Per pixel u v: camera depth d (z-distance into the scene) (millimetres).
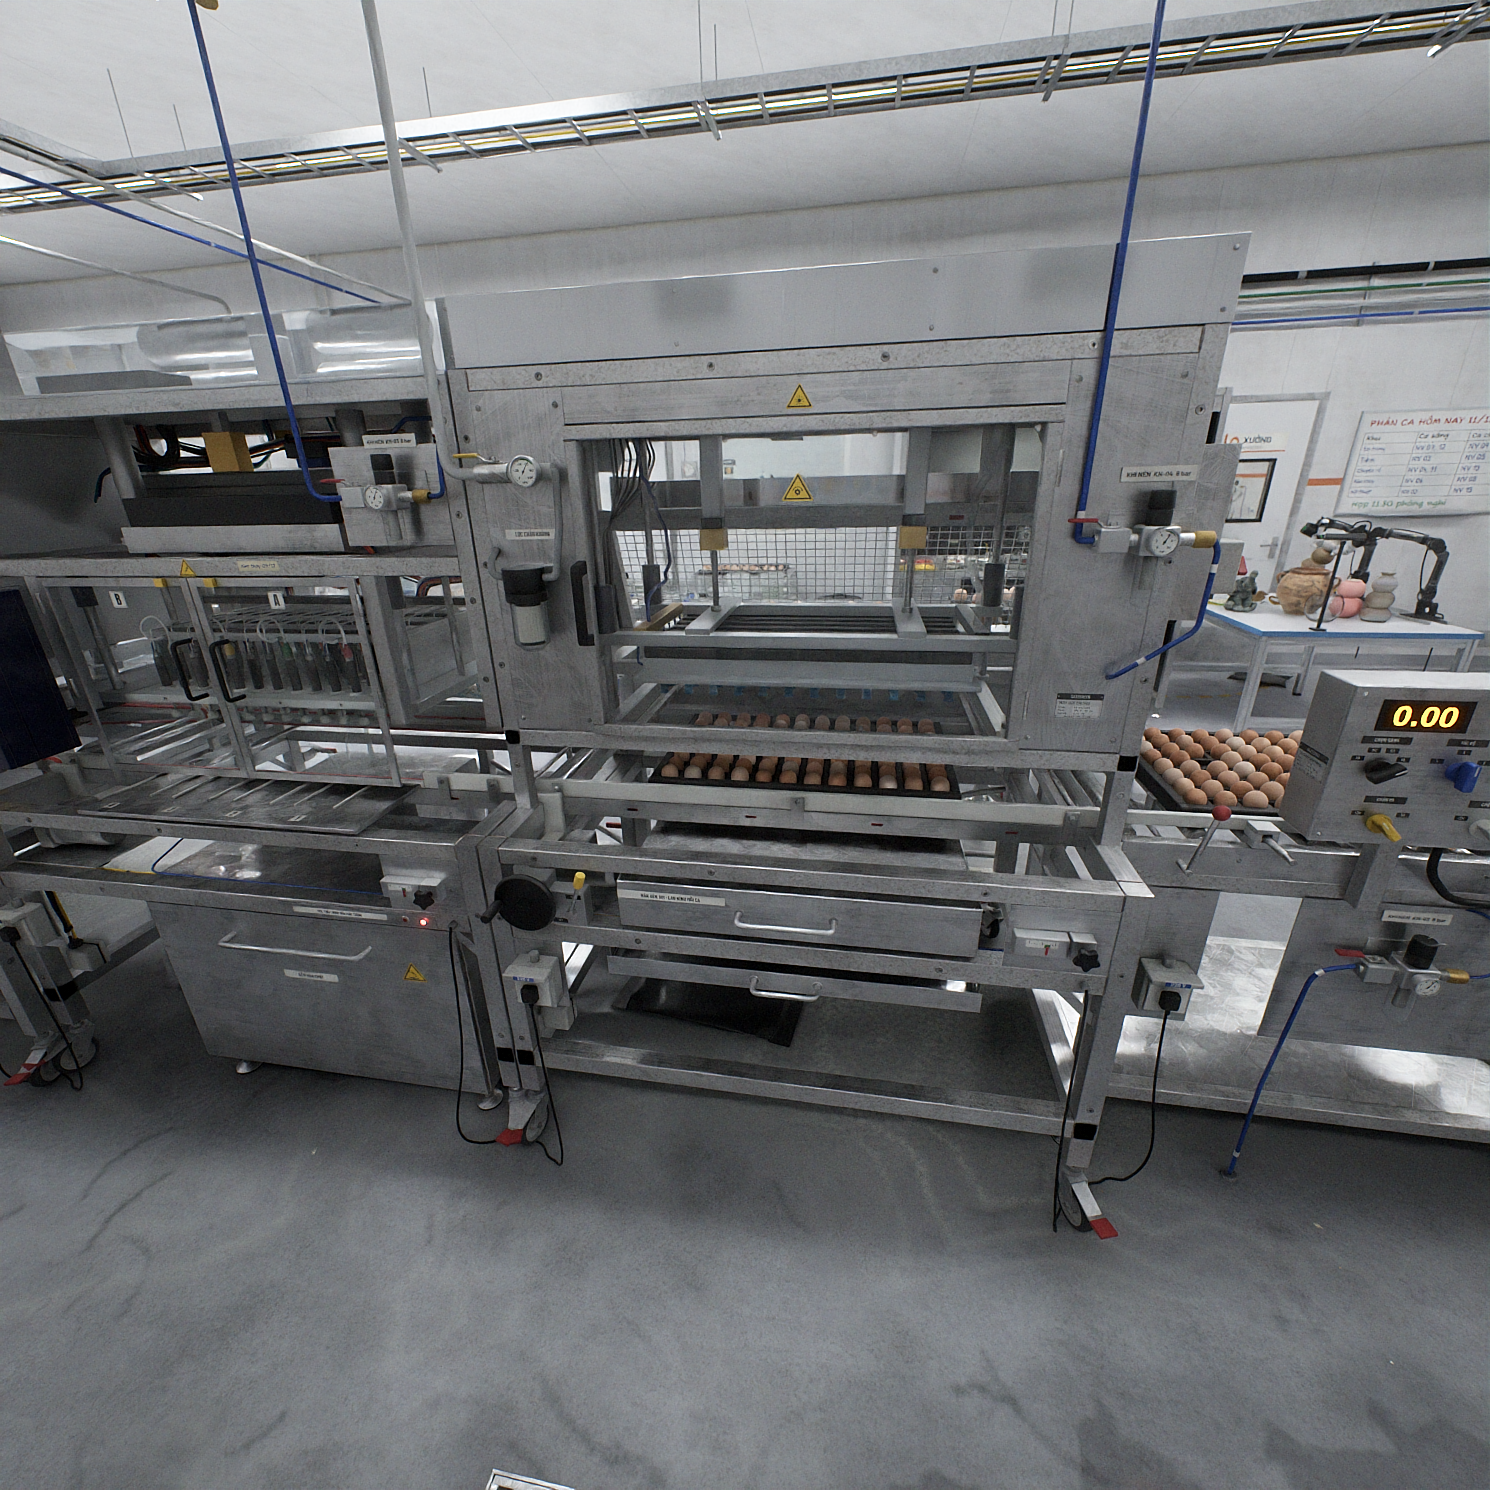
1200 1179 1676
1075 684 1337
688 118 3205
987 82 2971
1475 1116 1573
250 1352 1389
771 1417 1272
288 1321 1439
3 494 1861
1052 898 1308
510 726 1603
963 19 3161
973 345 1161
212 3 1145
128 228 5376
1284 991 1503
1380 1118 1578
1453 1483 1167
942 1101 1554
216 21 3040
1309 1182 1662
